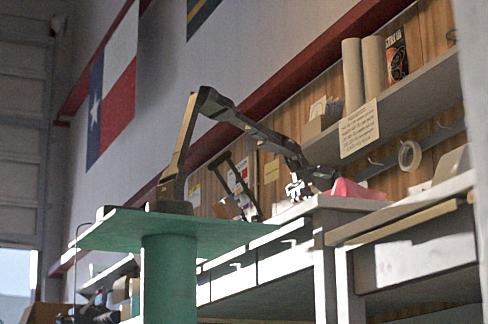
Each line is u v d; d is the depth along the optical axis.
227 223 1.962
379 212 1.649
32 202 8.468
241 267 2.325
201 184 4.850
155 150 5.888
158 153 5.812
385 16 3.142
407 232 1.602
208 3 4.578
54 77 8.943
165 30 6.009
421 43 2.929
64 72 9.328
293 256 2.039
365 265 1.729
